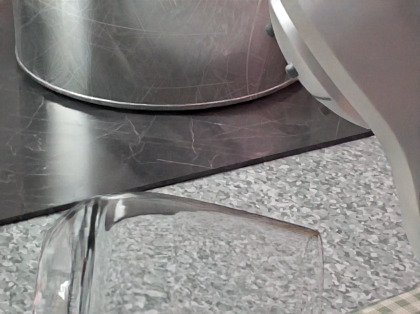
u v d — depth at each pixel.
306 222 0.661
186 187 0.694
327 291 0.600
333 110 0.236
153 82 0.760
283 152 0.728
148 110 0.778
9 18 0.923
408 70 0.215
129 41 0.749
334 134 0.750
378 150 0.740
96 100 0.774
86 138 0.740
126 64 0.757
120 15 0.742
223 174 0.709
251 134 0.749
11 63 0.844
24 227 0.651
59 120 0.763
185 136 0.745
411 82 0.216
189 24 0.743
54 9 0.763
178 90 0.763
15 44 0.856
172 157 0.719
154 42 0.747
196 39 0.749
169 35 0.745
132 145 0.733
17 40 0.826
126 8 0.739
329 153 0.736
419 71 0.215
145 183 0.690
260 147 0.733
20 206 0.664
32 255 0.626
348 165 0.722
